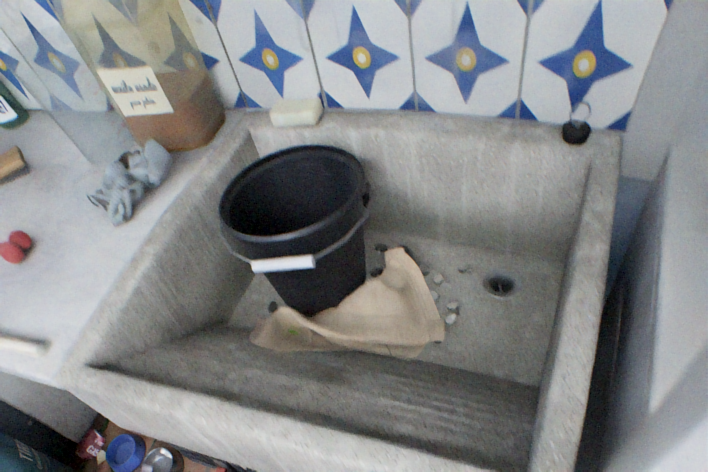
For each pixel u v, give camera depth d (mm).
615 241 717
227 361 617
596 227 488
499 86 547
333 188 693
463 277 750
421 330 708
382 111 646
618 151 538
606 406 602
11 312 596
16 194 724
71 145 759
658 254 477
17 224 685
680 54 463
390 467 415
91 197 615
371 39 543
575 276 468
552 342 578
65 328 560
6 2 664
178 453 1449
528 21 477
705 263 450
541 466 395
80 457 1529
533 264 741
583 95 521
